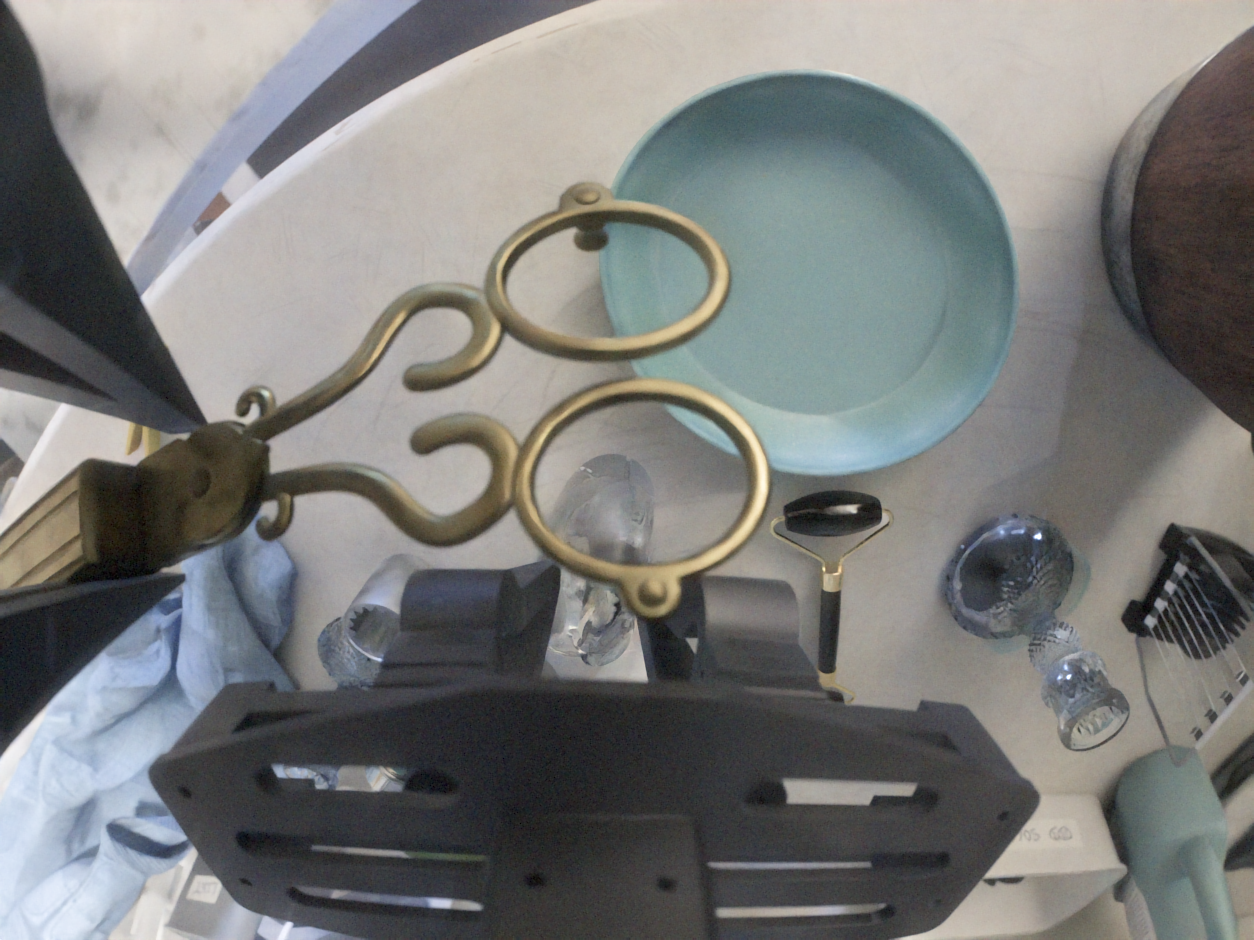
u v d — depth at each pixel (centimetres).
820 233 9.6
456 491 21.8
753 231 10.2
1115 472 12.0
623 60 5.7
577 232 5.4
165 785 6.9
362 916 9.1
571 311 14.3
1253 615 7.5
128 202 11.5
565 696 5.5
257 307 13.8
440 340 15.7
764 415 15.9
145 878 34.5
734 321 13.3
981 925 39.6
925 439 13.6
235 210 9.9
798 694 7.8
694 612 9.5
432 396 17.9
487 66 6.0
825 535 18.6
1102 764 26.8
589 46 5.3
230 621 26.0
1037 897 38.3
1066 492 14.1
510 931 5.5
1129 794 25.1
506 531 23.5
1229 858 23.3
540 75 6.4
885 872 7.7
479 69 6.1
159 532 6.6
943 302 10.0
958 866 7.3
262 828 7.5
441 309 14.6
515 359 16.2
